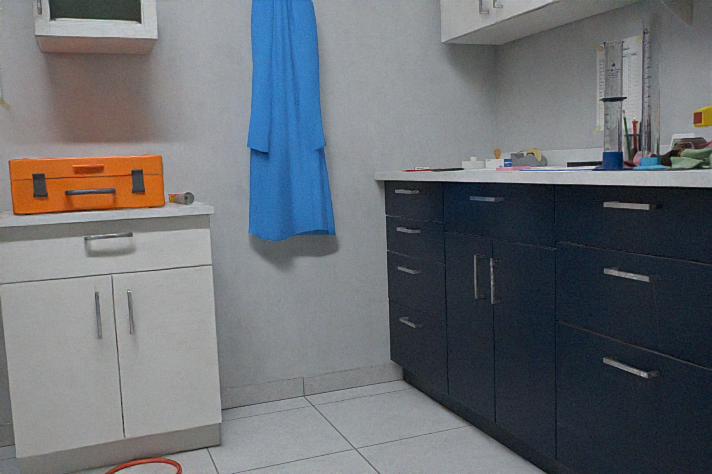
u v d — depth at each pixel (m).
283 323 2.719
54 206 2.041
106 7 2.360
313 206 2.629
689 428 1.432
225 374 2.651
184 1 2.470
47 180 2.027
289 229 2.605
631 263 1.551
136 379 2.136
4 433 2.370
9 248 1.969
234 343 2.653
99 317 2.045
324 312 2.780
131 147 2.448
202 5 2.494
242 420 2.534
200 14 2.494
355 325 2.836
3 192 2.310
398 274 2.740
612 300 1.617
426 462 2.122
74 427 2.081
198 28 2.496
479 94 2.954
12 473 2.160
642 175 1.448
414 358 2.662
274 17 2.498
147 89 2.450
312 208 2.626
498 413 2.125
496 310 2.090
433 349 2.505
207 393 2.223
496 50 2.954
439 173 2.277
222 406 2.648
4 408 2.372
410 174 2.481
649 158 1.532
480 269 2.158
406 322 2.623
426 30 2.834
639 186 1.510
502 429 2.221
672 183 1.375
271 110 2.526
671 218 1.433
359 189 2.788
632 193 1.530
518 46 2.805
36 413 2.037
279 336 2.718
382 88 2.785
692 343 1.408
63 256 2.025
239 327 2.655
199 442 2.289
